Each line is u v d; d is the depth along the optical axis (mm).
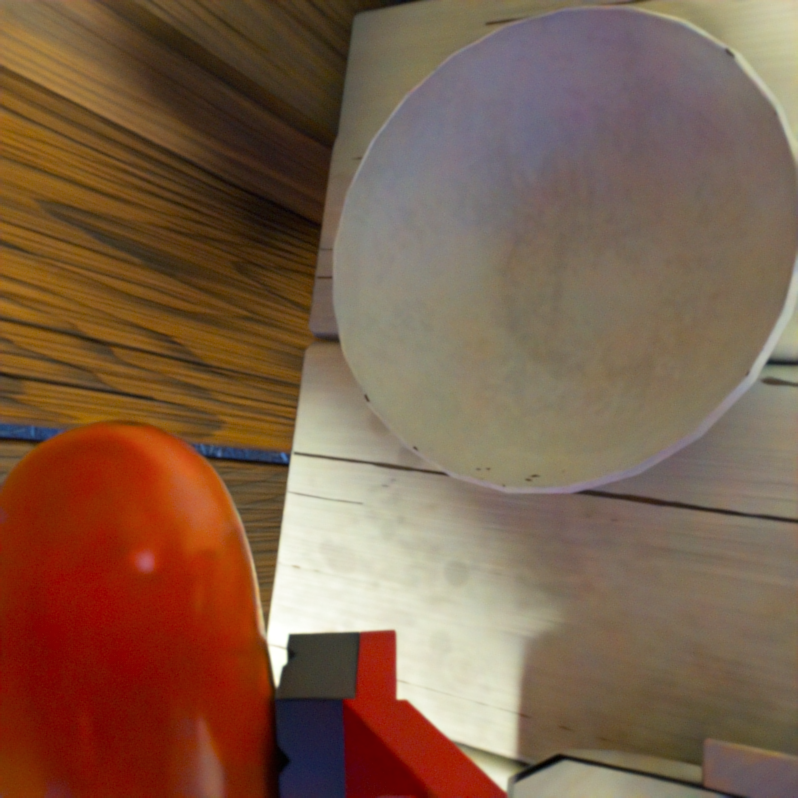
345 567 354
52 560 83
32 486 85
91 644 84
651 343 298
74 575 82
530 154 314
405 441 276
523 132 310
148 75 330
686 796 270
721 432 288
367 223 308
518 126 309
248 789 102
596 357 307
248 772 101
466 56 287
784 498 276
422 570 337
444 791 87
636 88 283
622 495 302
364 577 349
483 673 319
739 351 257
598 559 303
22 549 84
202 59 315
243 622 95
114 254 406
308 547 364
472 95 299
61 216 380
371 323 306
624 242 307
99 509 83
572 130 305
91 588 83
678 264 297
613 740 293
